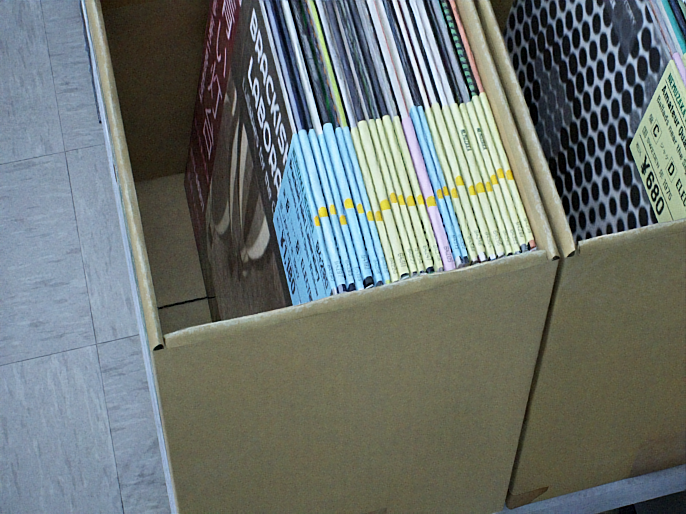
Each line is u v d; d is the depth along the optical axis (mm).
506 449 1092
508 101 971
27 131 2250
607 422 1105
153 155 1280
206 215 1220
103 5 1122
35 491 1970
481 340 956
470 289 903
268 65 991
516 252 916
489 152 954
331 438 1002
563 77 1156
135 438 2016
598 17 1090
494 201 933
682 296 985
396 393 979
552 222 921
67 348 2076
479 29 980
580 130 1136
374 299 882
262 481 1022
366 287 901
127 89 1206
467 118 963
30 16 2358
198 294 1249
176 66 1202
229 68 1097
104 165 2229
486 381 1001
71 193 2201
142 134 1254
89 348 2078
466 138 956
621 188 1081
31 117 2263
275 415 957
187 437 946
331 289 895
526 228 924
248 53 1039
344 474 1048
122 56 1176
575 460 1142
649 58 1023
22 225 2169
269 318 868
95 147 2244
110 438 2013
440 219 924
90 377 2056
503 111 951
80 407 2033
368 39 996
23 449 1998
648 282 958
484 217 930
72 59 2322
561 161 1175
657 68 1014
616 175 1086
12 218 2173
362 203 929
